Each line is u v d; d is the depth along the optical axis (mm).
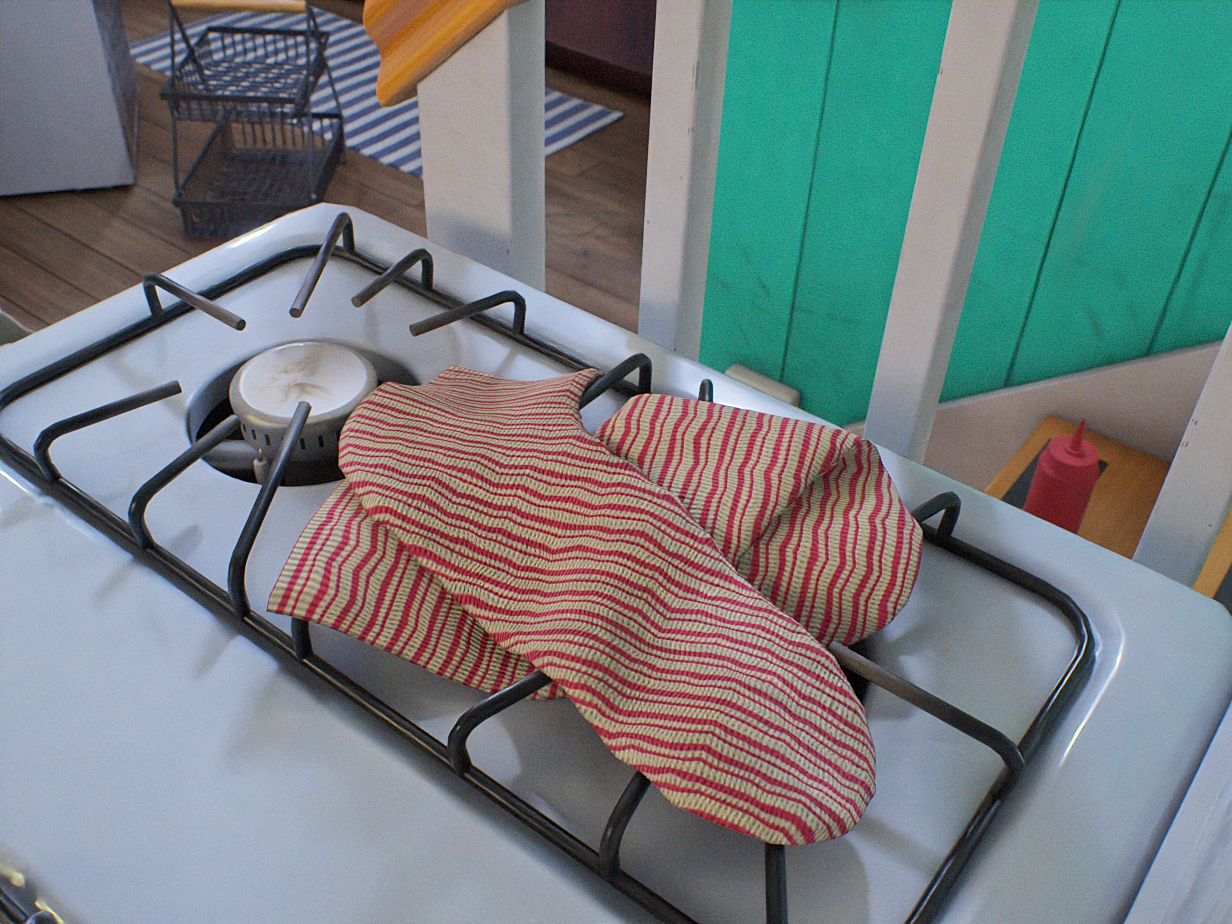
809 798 360
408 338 596
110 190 2565
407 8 664
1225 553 994
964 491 516
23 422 536
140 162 2665
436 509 442
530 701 429
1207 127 1212
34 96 2398
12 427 533
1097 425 1424
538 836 387
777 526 450
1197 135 1221
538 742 415
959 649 454
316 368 549
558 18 2977
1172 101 1220
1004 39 483
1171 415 1361
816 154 1504
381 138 2789
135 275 2316
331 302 618
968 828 389
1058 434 1419
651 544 430
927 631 461
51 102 2413
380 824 383
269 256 639
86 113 2444
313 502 503
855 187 1491
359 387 539
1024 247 1394
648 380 554
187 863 370
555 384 518
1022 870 379
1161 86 1219
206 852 373
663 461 463
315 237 660
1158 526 548
